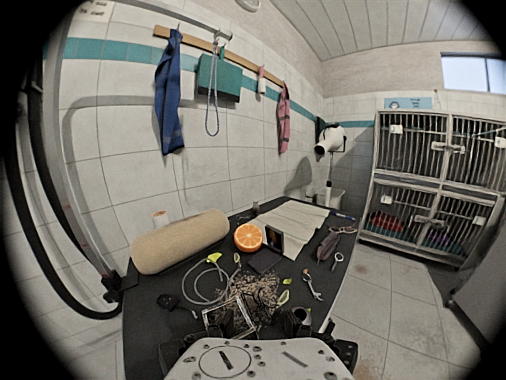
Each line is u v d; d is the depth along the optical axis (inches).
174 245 10.89
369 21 19.82
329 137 31.31
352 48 37.38
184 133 18.79
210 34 14.76
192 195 22.37
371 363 9.10
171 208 19.57
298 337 2.61
